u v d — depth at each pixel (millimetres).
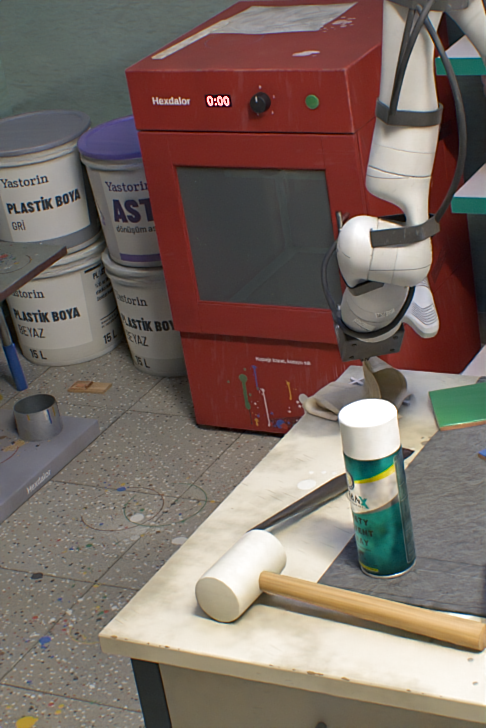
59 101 4350
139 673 1876
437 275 3755
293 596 1813
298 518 2003
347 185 3397
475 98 3815
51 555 3503
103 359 4334
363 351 2121
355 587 1845
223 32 3668
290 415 3749
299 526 1987
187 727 1879
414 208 1876
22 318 4304
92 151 3961
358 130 3358
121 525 3565
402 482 1816
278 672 1749
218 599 1818
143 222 3995
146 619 1860
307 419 2224
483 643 1713
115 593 3336
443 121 3719
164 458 3807
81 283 4243
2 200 4148
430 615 1734
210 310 3696
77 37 4237
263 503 2047
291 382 3707
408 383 2273
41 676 3122
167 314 4092
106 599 3322
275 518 1959
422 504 1979
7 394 4233
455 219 3820
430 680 1687
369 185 1888
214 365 3785
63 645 3202
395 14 1817
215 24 3723
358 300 1987
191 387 3844
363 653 1744
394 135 1854
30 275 3505
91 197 4222
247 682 1805
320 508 2016
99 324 4316
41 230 4165
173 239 3656
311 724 1789
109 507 3645
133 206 3979
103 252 4189
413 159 1859
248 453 3769
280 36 3571
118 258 4090
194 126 3503
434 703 1669
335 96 3321
